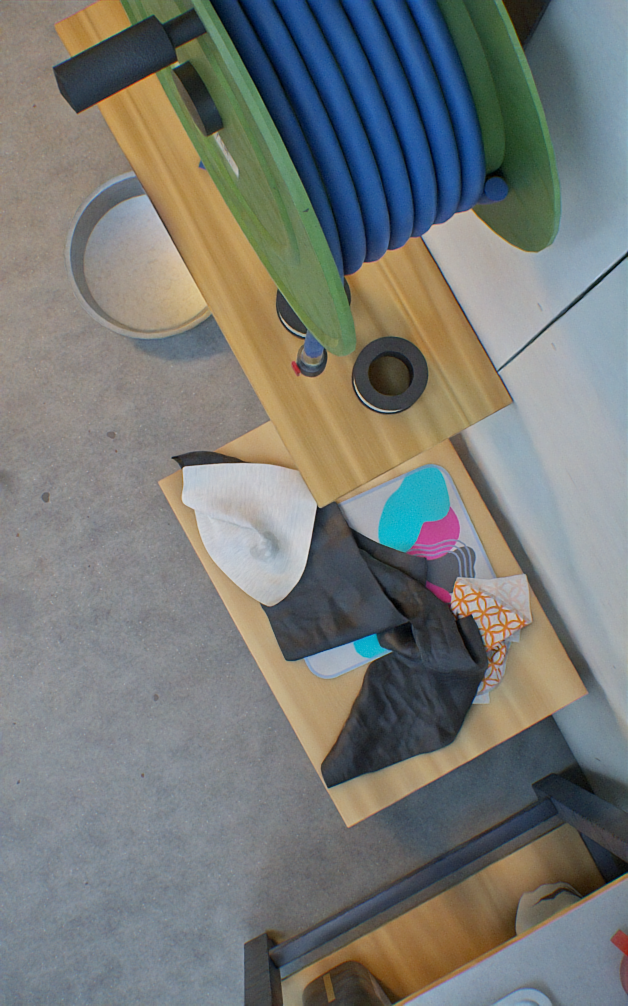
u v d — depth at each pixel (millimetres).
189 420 2745
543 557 2078
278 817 2713
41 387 2741
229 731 2719
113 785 2709
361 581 2115
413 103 1026
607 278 1243
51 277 2751
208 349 2752
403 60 1015
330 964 2504
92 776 2709
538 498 1919
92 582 2726
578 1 1002
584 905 1824
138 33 967
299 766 2718
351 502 2140
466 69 1038
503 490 2102
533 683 2136
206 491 2127
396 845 2716
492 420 1939
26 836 2700
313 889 2708
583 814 2304
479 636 2110
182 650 2724
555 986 1818
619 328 1281
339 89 1007
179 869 2704
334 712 2127
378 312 1773
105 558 2729
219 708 2720
